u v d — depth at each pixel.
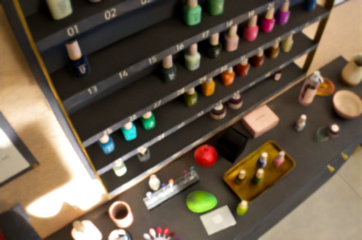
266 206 1.068
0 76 0.510
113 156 0.756
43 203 0.863
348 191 1.983
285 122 1.260
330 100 1.322
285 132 1.234
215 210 1.063
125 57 0.575
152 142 0.783
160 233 1.020
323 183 1.844
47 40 0.414
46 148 0.715
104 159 0.752
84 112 0.668
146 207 1.070
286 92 1.346
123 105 0.677
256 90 1.041
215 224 1.035
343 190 1.989
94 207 1.067
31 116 0.620
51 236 1.005
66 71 0.558
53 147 0.728
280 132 1.234
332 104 1.310
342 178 2.038
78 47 0.508
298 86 1.365
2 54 0.484
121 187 0.854
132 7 0.463
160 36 0.606
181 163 1.163
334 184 2.016
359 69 1.271
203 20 0.633
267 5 0.662
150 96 0.690
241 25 0.805
